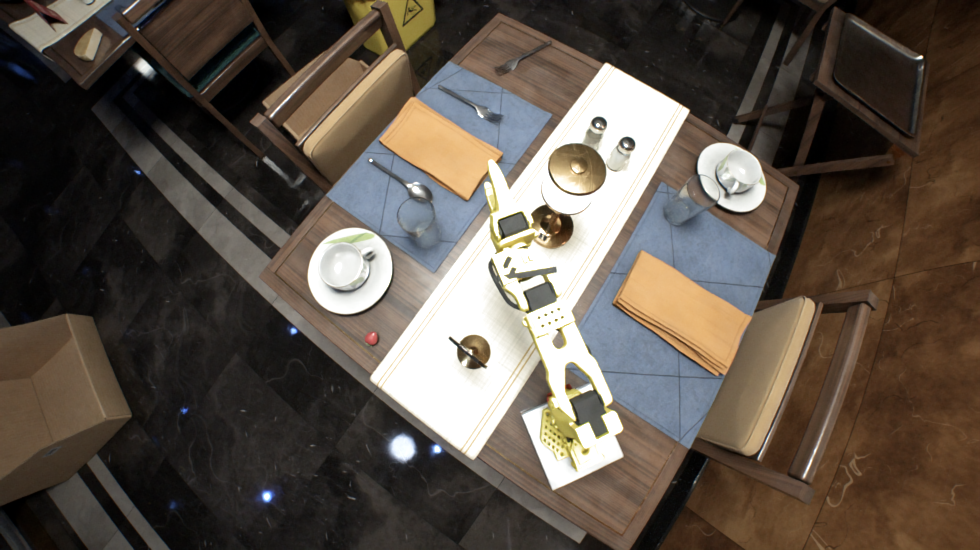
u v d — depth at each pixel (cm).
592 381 37.9
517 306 41.5
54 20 95.8
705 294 64.3
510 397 61.1
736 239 69.2
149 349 134.4
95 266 145.5
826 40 91.1
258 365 133.6
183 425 125.7
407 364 62.8
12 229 152.3
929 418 55.6
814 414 51.0
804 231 138.8
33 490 106.1
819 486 69.6
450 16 186.1
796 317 62.0
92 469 118.3
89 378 116.6
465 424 59.7
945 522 46.8
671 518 109.7
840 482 65.2
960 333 58.3
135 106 174.5
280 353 135.0
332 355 135.0
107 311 139.0
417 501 120.0
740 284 66.5
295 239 69.7
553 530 117.0
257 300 141.2
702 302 63.8
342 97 75.0
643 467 57.6
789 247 142.2
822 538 60.9
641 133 76.5
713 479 106.2
